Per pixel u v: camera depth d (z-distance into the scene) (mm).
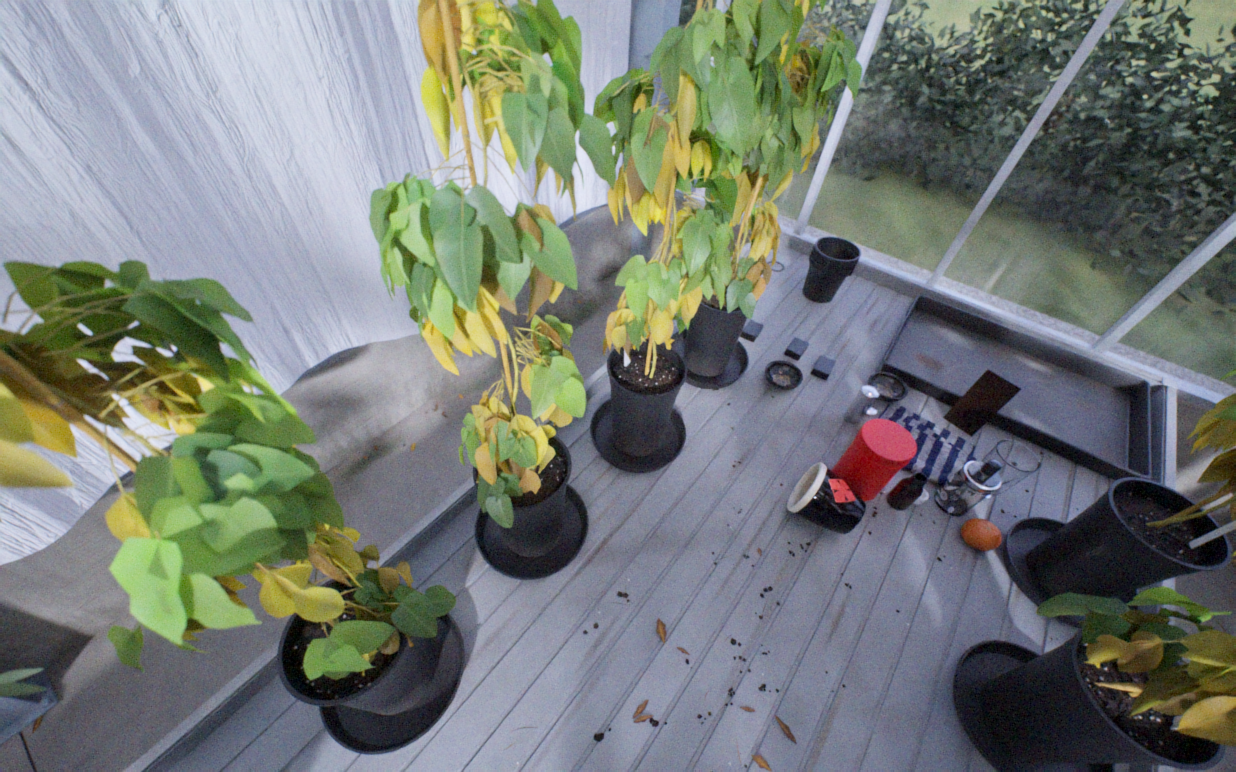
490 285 443
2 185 794
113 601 1476
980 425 1137
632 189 619
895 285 1537
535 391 544
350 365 1722
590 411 1170
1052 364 1342
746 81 498
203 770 700
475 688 784
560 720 757
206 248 1061
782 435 1145
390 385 1917
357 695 570
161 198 954
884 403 1226
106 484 1162
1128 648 554
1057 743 668
